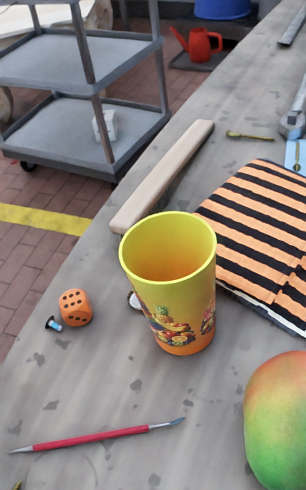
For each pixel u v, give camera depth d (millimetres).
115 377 433
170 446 405
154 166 581
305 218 515
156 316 381
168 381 435
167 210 541
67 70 1353
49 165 1680
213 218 508
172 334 407
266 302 458
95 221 527
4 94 1900
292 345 462
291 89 699
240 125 636
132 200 486
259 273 473
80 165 1606
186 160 556
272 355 455
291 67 741
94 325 458
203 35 2236
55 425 405
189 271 430
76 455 394
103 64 1371
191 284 346
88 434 404
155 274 418
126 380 432
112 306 470
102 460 394
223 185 537
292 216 516
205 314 402
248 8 2371
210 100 668
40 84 1288
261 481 354
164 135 616
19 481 377
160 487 388
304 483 343
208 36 2275
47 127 1723
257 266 477
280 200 527
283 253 488
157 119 1757
